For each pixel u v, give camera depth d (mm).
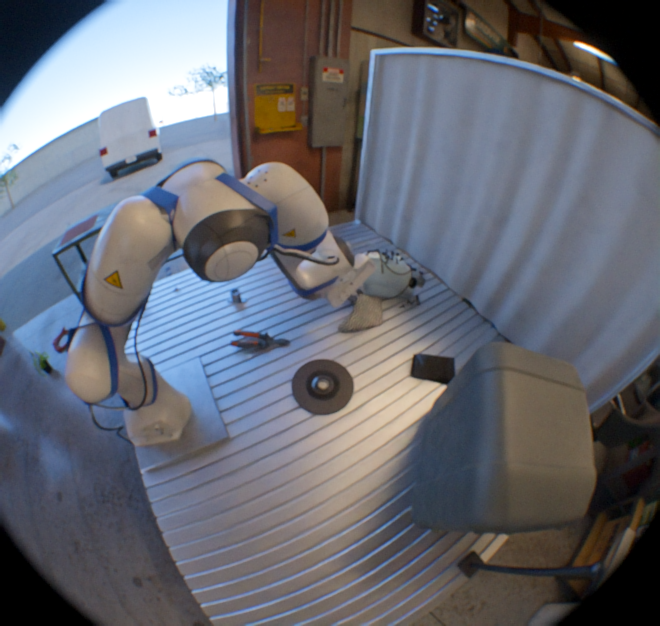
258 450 583
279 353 790
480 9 1372
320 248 632
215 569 359
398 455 597
